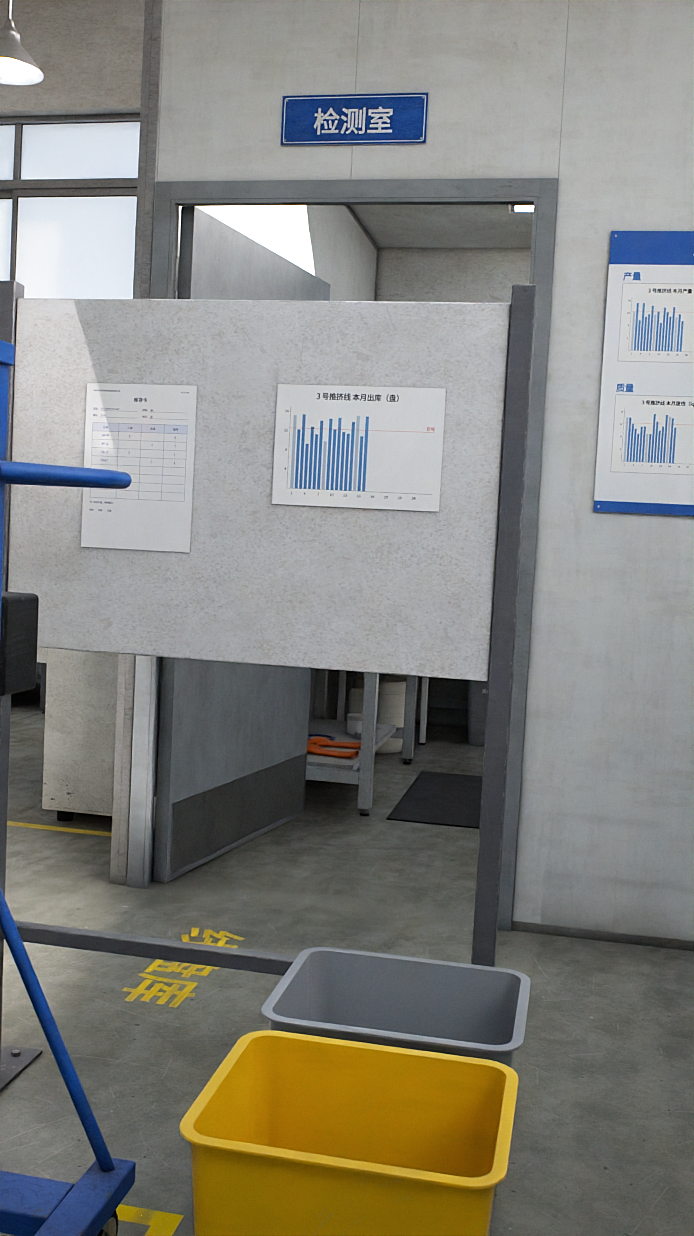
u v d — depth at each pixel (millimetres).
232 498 2057
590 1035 2615
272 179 3319
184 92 3356
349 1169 1205
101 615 2119
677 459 3135
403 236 6527
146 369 2075
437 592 1995
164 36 3358
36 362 2116
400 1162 1482
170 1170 1973
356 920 3324
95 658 4144
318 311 2008
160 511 2083
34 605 1661
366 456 2003
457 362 1965
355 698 5998
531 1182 1994
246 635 2067
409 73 3225
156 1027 2540
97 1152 1660
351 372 2002
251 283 3796
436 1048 1532
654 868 3218
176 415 2067
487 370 1956
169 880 3580
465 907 3495
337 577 2028
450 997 1800
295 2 3277
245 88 3320
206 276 3517
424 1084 1476
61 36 7127
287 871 3773
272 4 3290
